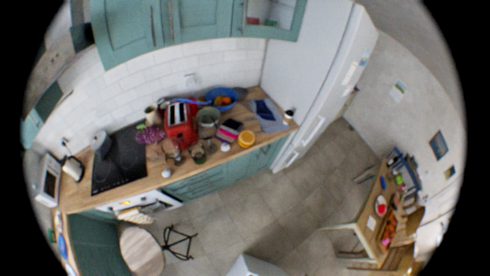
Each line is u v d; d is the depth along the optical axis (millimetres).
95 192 405
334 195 1460
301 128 943
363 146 2126
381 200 667
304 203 1400
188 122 617
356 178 1513
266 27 511
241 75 1067
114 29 191
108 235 569
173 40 352
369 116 1987
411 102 900
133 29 248
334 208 1335
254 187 1510
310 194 1478
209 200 1354
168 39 364
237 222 1228
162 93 814
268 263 888
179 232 972
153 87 738
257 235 1144
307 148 1547
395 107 1308
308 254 964
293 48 712
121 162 592
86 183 409
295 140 1050
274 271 646
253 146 794
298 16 499
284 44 759
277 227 1210
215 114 855
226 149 729
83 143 539
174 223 1110
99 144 528
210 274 789
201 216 1222
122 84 568
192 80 826
